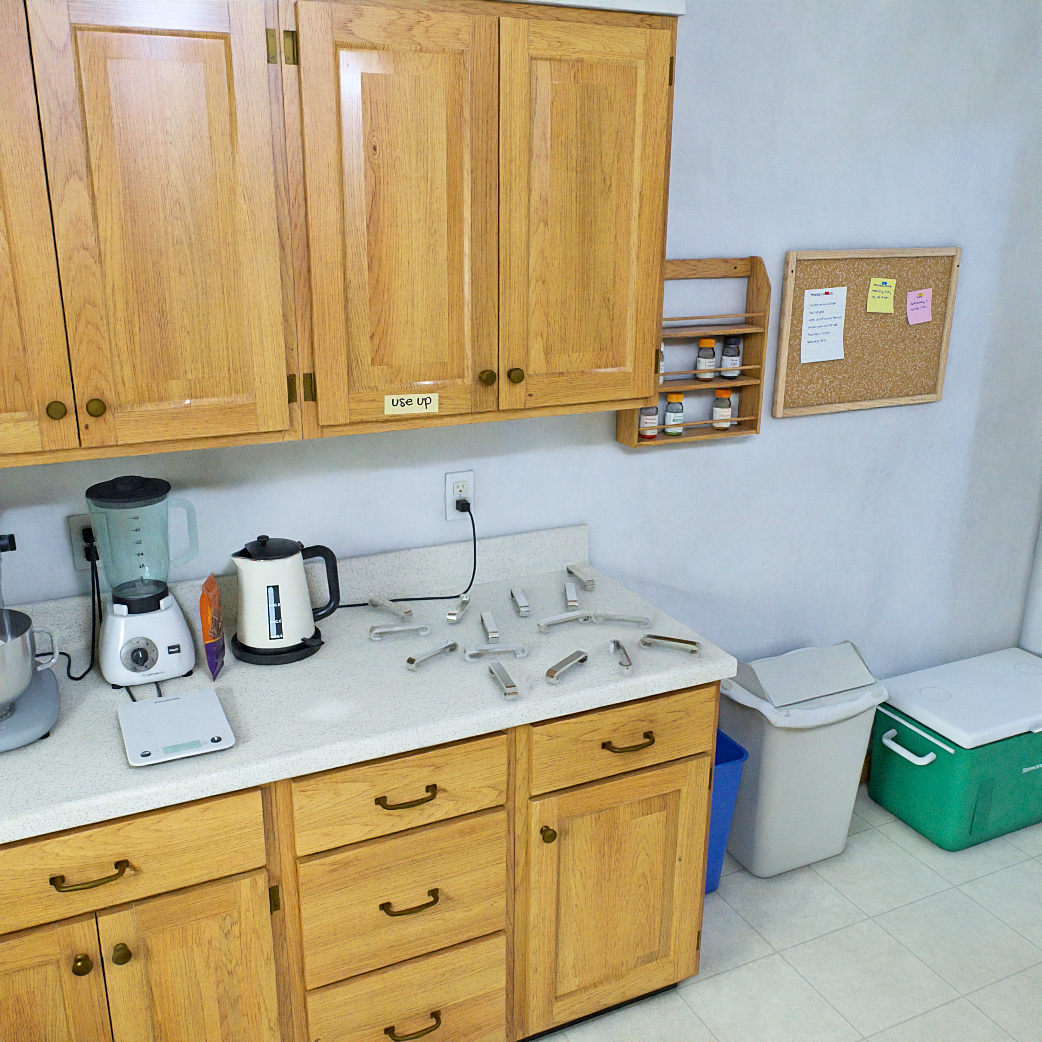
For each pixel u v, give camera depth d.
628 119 2.003
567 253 2.023
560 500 2.562
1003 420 3.165
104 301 1.694
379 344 1.912
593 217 2.026
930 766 2.995
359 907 1.901
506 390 2.049
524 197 1.951
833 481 2.935
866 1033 2.352
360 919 1.909
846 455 2.929
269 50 1.708
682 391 2.627
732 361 2.594
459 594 2.403
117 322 1.715
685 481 2.711
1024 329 3.092
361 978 1.956
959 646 3.378
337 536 2.335
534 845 2.039
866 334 2.817
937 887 2.846
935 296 2.886
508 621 2.273
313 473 2.269
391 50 1.780
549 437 2.498
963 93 2.743
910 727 3.032
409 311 1.919
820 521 2.957
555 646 2.151
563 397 2.109
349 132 1.788
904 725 3.064
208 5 1.635
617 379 2.152
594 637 2.195
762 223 2.587
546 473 2.523
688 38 2.360
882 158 2.689
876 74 2.607
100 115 1.618
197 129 1.680
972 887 2.847
